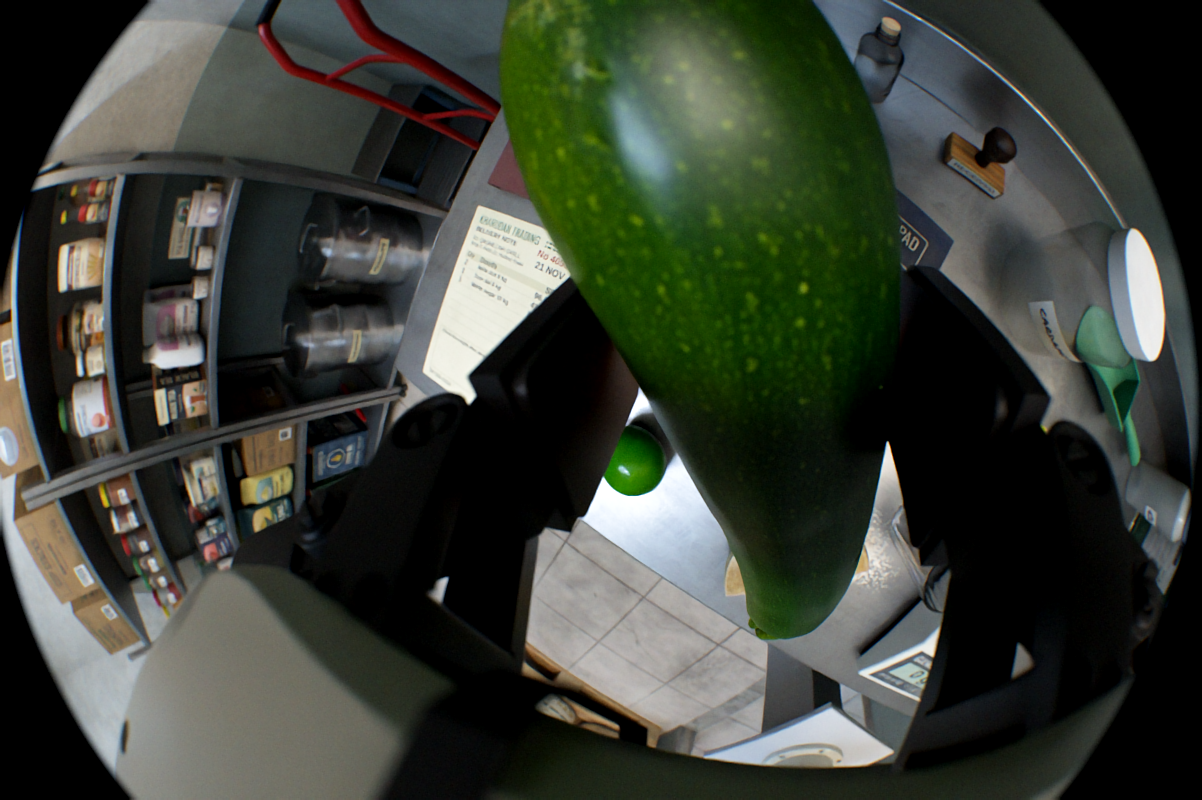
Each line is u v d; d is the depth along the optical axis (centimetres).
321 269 99.7
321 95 76.9
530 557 5.3
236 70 40.3
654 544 35.4
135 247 44.0
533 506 5.0
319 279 102.2
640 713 156.0
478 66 67.8
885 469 25.6
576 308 5.6
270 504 127.3
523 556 5.1
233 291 94.8
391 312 146.3
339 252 100.3
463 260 37.8
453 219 37.4
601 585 146.5
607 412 6.8
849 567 7.4
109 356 34.2
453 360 40.8
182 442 68.2
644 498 34.9
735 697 132.5
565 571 152.2
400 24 45.4
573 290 6.0
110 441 47.8
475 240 36.7
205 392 76.1
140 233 43.6
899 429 5.0
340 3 16.1
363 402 145.7
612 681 157.3
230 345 104.5
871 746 26.8
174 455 66.0
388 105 55.0
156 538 61.5
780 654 52.9
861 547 7.5
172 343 58.1
